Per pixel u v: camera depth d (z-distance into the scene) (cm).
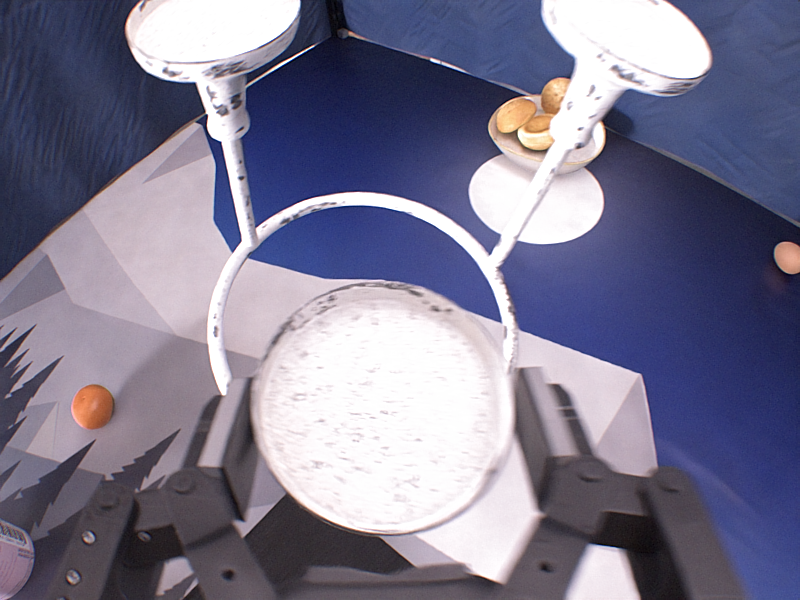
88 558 8.6
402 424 15.2
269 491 54.5
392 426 15.2
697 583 8.0
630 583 45.0
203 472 11.0
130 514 9.8
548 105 80.3
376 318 16.6
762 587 42.1
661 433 54.0
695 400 55.7
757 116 64.2
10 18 60.1
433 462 14.9
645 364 59.2
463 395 15.9
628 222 72.4
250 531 51.5
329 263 72.8
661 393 56.8
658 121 77.8
